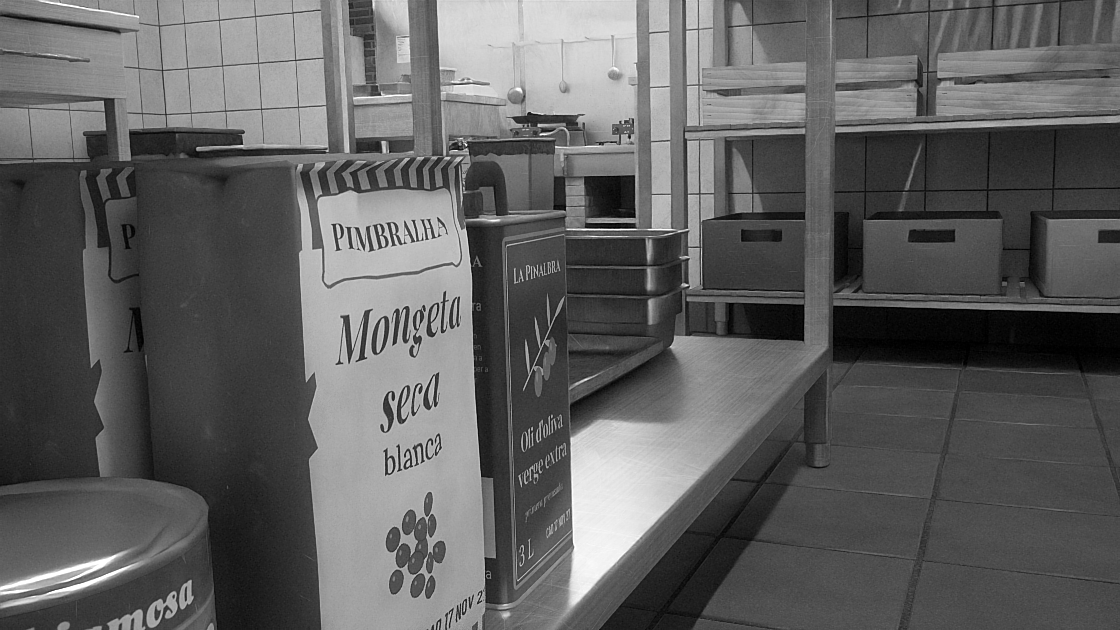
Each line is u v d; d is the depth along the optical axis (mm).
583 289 1573
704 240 2573
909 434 1871
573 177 7143
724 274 2564
